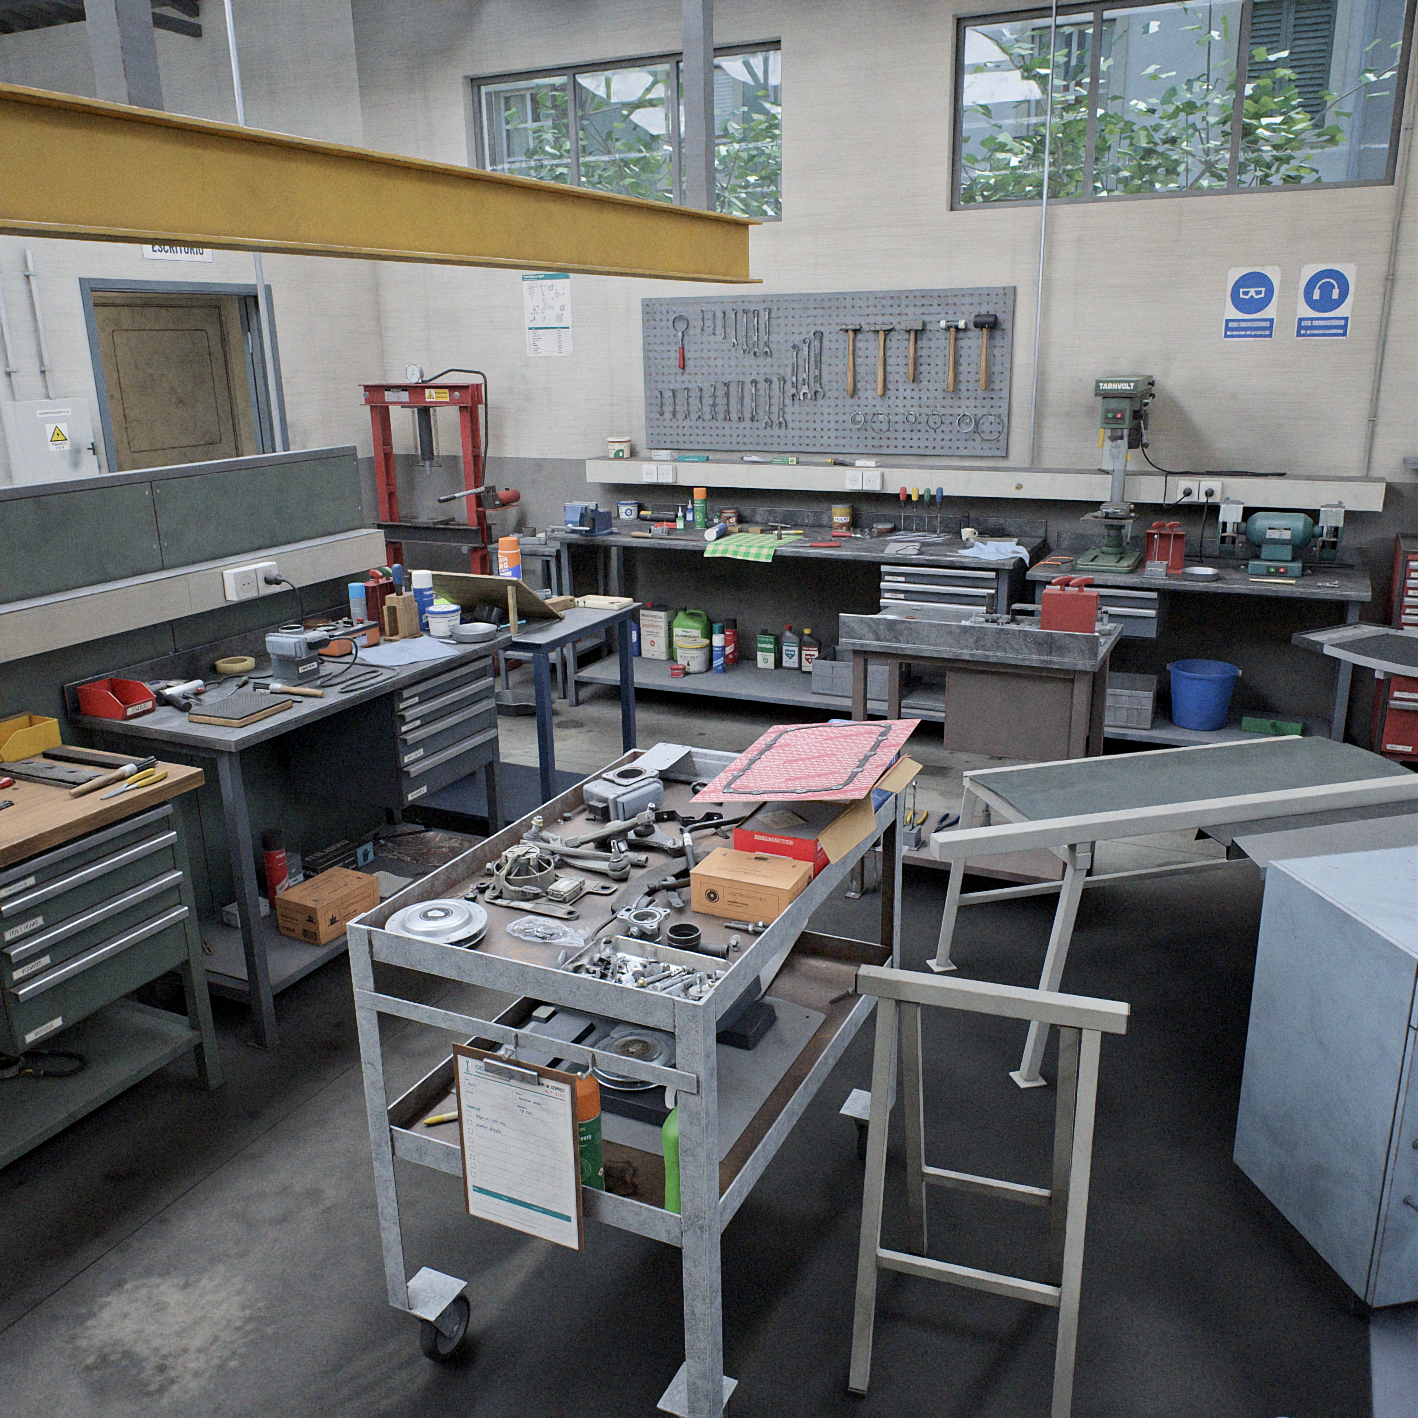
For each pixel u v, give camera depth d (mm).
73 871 2744
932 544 5667
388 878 3981
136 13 1399
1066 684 3767
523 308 6668
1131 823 2997
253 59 6978
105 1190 2812
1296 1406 2193
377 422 6826
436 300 6887
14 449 5124
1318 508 5131
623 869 2282
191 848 3729
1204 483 5249
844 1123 3002
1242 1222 2646
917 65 5503
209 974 3418
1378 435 5126
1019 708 3849
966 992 2146
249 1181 2833
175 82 7250
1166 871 3819
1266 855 2861
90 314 5417
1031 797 3254
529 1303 2459
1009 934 3925
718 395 6301
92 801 2769
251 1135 2997
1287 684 5532
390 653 3800
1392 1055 2219
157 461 7884
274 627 3915
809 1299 2457
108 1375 2306
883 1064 2205
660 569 6736
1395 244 4908
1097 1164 2838
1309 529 5001
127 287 5569
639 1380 2273
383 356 7139
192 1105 3120
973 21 5433
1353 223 4967
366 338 6998
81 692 3262
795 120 5793
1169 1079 3153
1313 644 4425
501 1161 1994
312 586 4070
